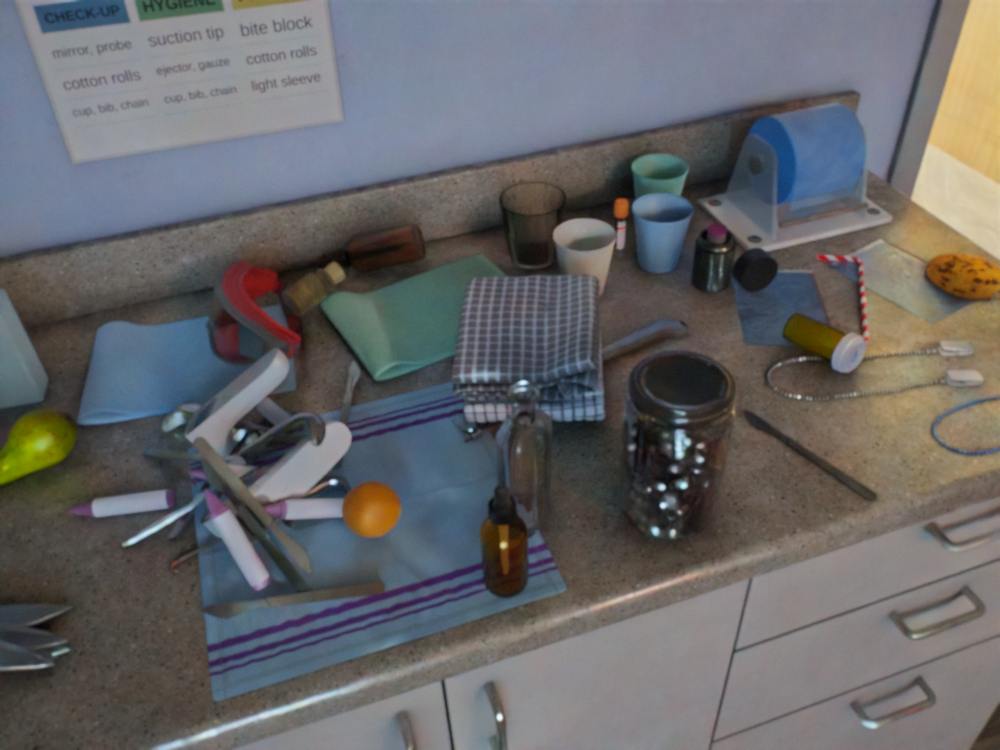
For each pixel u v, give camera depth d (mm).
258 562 738
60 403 945
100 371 956
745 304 1028
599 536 777
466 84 1068
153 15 908
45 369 991
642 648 830
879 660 1033
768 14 1144
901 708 1155
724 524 781
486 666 760
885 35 1224
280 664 693
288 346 938
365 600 735
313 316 1047
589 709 871
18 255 1009
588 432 877
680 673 887
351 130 1056
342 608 730
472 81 1068
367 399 929
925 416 874
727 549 760
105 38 907
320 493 808
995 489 821
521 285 936
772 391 912
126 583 760
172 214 1047
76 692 683
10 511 829
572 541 774
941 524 874
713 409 666
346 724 744
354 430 893
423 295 1067
